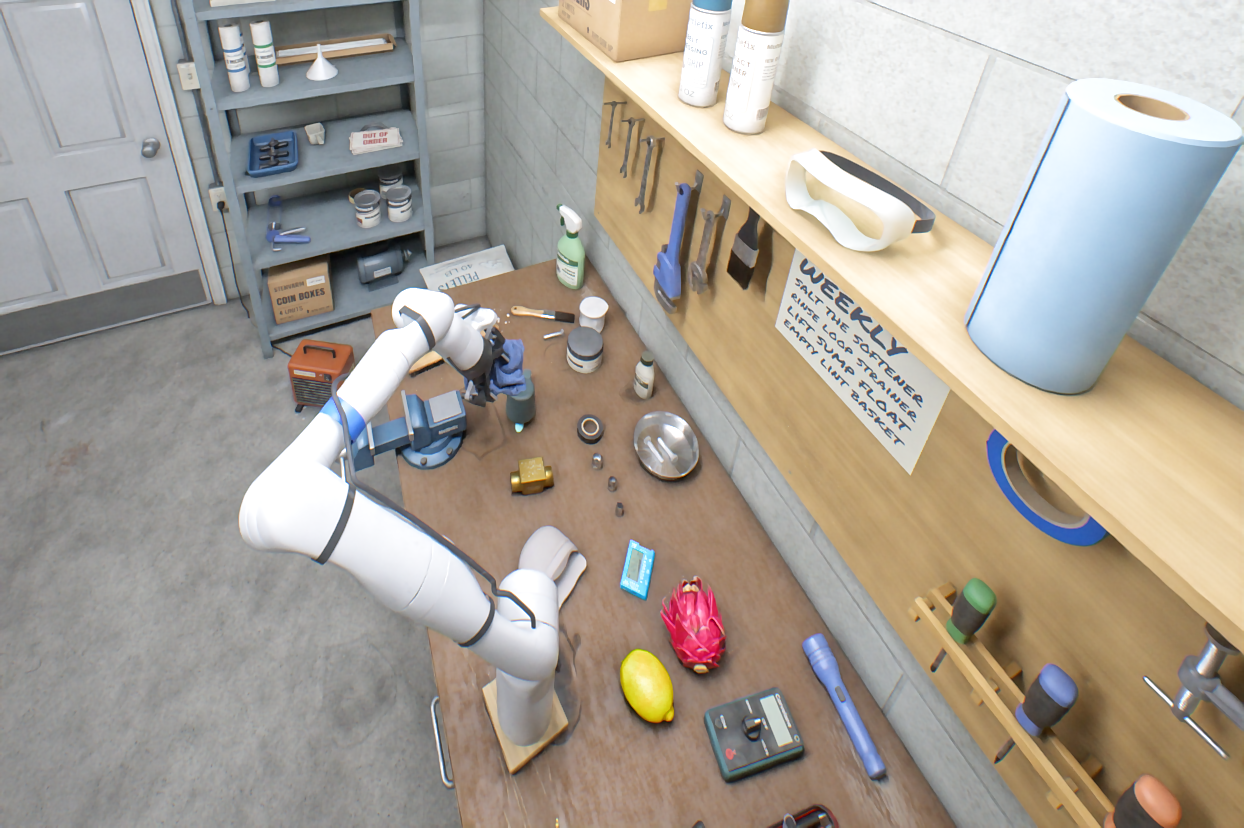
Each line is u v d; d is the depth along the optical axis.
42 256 2.452
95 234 2.490
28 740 1.544
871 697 1.025
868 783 0.936
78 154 2.338
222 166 2.157
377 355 0.897
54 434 2.256
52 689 1.631
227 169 2.169
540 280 1.865
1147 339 0.604
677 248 1.313
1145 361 0.589
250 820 1.435
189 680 1.654
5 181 2.278
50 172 2.326
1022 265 0.545
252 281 2.393
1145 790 0.584
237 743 1.548
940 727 0.905
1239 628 0.402
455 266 2.594
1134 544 0.451
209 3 2.004
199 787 1.480
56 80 2.209
